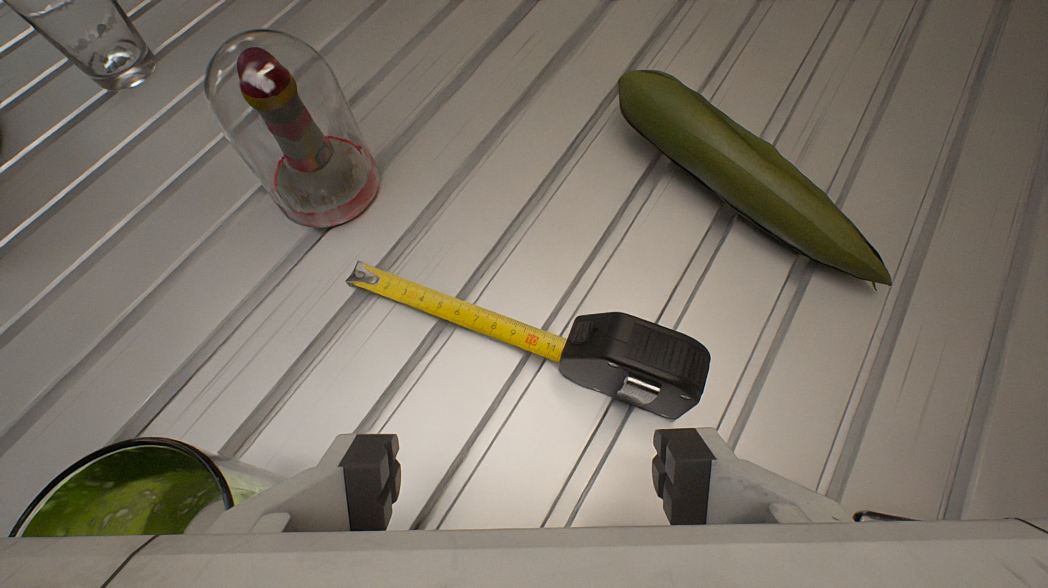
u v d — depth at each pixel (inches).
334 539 3.03
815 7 13.66
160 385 9.52
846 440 9.29
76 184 11.60
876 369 9.67
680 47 13.09
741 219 10.86
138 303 10.30
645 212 10.97
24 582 2.72
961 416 9.04
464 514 8.49
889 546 2.87
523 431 9.05
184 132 12.14
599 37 13.30
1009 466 8.68
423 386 9.43
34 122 12.35
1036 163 11.94
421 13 13.81
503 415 9.65
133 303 10.25
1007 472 8.64
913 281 10.23
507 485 8.68
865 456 8.78
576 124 12.05
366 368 9.59
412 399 9.33
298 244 10.83
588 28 14.00
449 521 8.45
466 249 10.65
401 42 13.34
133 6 14.12
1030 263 10.31
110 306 10.22
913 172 11.31
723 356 9.58
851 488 8.57
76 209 11.24
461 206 11.12
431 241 10.75
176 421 9.23
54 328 10.04
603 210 11.01
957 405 9.13
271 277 10.61
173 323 10.05
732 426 9.49
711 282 10.24
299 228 10.94
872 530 3.03
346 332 9.91
